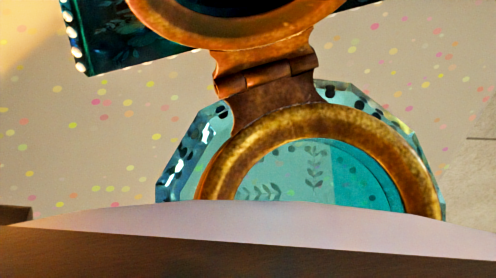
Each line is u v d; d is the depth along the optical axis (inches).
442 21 11.27
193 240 2.03
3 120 10.72
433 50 11.51
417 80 11.74
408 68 11.59
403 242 2.56
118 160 11.45
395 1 10.94
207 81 11.03
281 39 8.25
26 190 11.41
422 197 8.55
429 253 2.51
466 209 78.60
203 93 11.12
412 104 11.97
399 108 11.96
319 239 2.50
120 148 11.34
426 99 11.97
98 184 11.61
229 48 8.18
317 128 8.49
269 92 8.42
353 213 2.72
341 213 2.70
